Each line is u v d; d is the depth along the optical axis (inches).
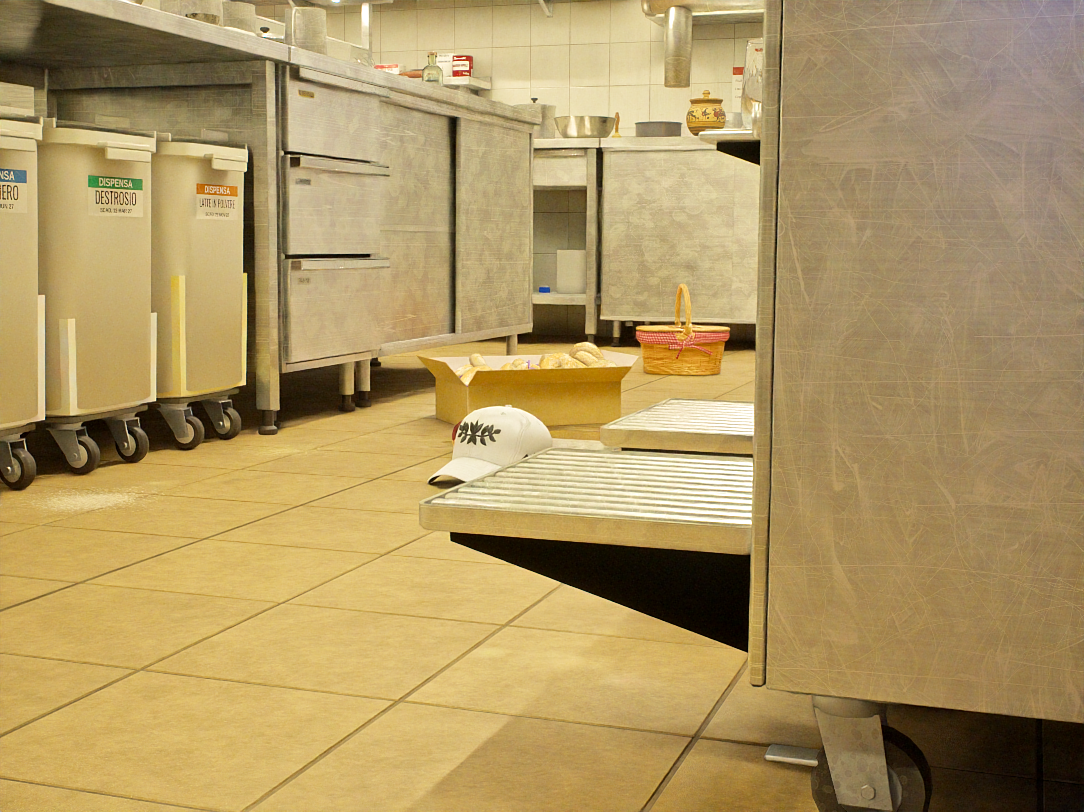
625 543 44.55
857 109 39.00
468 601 71.06
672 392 171.94
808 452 40.37
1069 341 37.83
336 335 140.92
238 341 127.12
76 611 68.55
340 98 139.59
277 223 131.35
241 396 163.68
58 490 101.49
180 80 130.60
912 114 38.55
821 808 42.72
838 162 39.30
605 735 51.87
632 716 53.98
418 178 163.04
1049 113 37.43
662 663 60.85
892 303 39.21
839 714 41.74
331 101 137.85
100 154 106.87
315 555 81.19
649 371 195.93
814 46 39.20
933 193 38.57
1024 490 38.57
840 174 39.32
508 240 188.38
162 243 117.85
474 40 275.66
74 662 60.49
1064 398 38.01
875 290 39.32
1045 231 37.75
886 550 39.93
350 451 121.55
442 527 46.46
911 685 40.08
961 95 38.09
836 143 39.27
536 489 50.09
